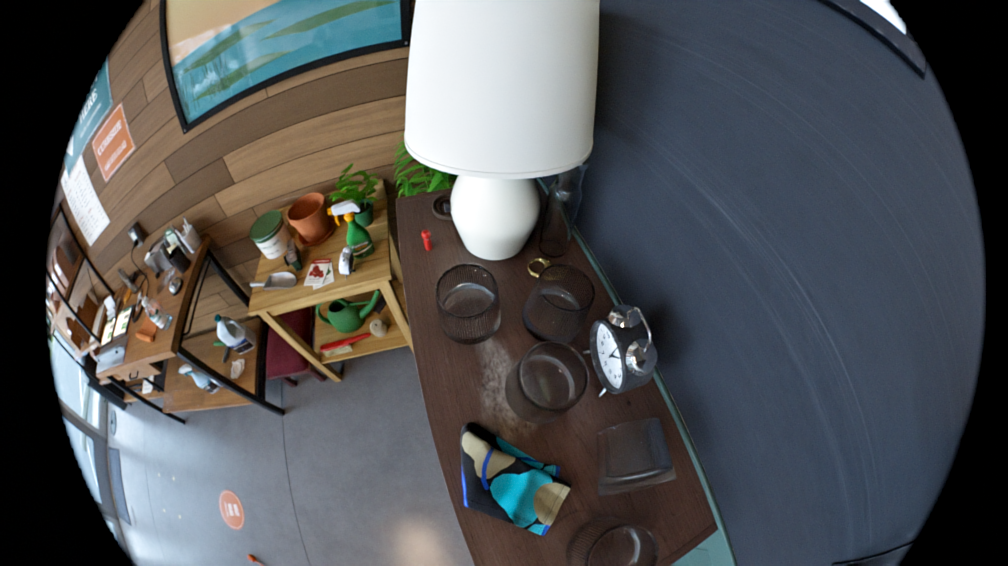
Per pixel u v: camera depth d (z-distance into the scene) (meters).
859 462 0.093
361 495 1.083
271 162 0.780
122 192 0.326
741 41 0.145
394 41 0.638
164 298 0.592
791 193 0.167
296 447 1.149
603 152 0.424
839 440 0.125
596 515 0.296
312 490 1.036
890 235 0.079
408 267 0.498
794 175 0.159
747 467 0.243
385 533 0.990
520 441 0.351
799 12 0.070
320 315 1.210
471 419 0.363
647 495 0.310
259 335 1.245
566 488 0.311
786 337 0.199
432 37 0.204
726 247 0.258
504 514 0.279
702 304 0.309
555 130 0.275
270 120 0.660
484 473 0.307
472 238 0.462
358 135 0.875
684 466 0.332
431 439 1.307
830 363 0.148
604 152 0.421
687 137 0.264
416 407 1.392
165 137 0.394
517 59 0.210
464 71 0.220
